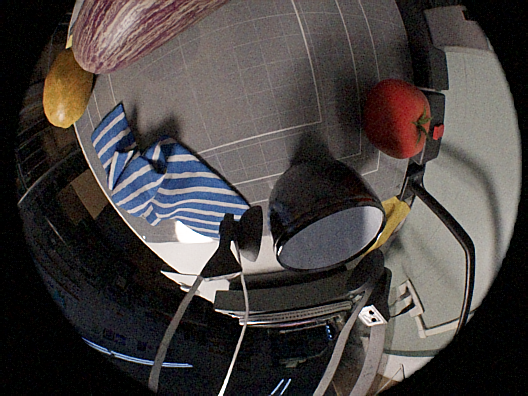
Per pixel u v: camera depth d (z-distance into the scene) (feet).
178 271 0.964
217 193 0.468
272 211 0.302
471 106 0.176
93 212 1.971
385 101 0.247
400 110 0.219
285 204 0.270
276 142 0.406
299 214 0.233
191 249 0.759
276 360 4.736
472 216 0.206
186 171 0.414
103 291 2.949
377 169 0.467
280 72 0.321
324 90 0.344
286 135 0.398
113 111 0.304
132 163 0.346
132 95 0.304
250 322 0.702
